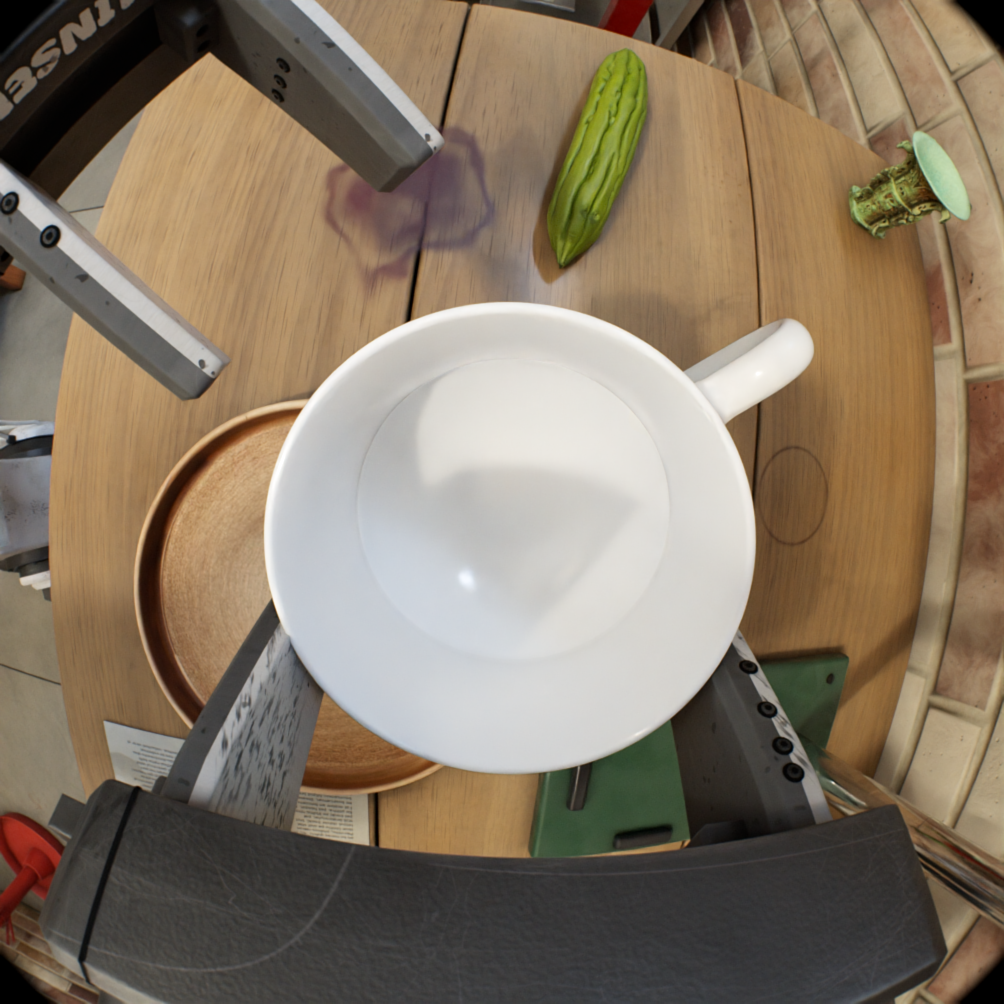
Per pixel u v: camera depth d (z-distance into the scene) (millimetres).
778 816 52
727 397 77
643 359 70
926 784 270
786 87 455
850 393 292
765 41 467
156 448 222
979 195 231
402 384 86
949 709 273
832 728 306
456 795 258
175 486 211
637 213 260
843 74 349
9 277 827
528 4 666
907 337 303
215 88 210
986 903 94
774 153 276
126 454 219
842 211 288
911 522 310
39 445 412
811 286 283
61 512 212
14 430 409
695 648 82
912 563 313
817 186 283
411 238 239
